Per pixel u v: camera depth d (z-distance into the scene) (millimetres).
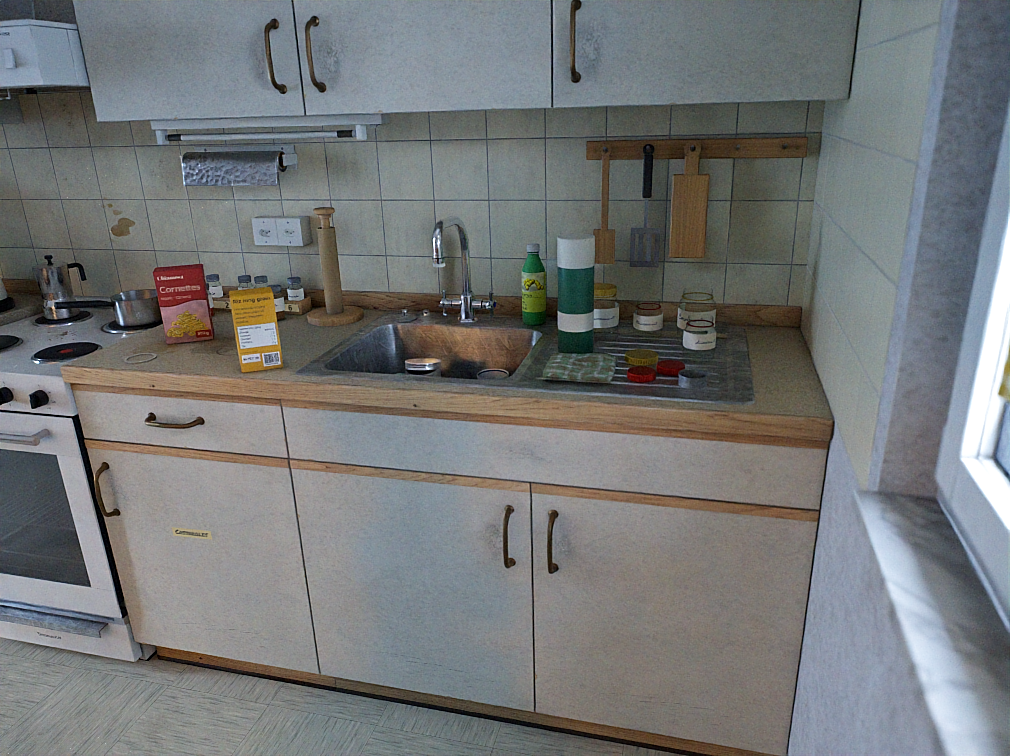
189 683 2008
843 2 1310
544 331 1848
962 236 849
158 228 2215
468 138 1889
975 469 801
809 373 1521
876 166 1103
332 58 1574
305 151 2013
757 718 1577
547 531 1504
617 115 1779
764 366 1568
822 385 1450
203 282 1822
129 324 2082
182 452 1727
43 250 2351
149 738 1835
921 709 651
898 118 990
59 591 1981
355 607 1759
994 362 789
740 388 1448
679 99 1431
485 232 1963
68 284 2180
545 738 1799
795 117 1685
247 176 1985
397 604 1722
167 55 1667
